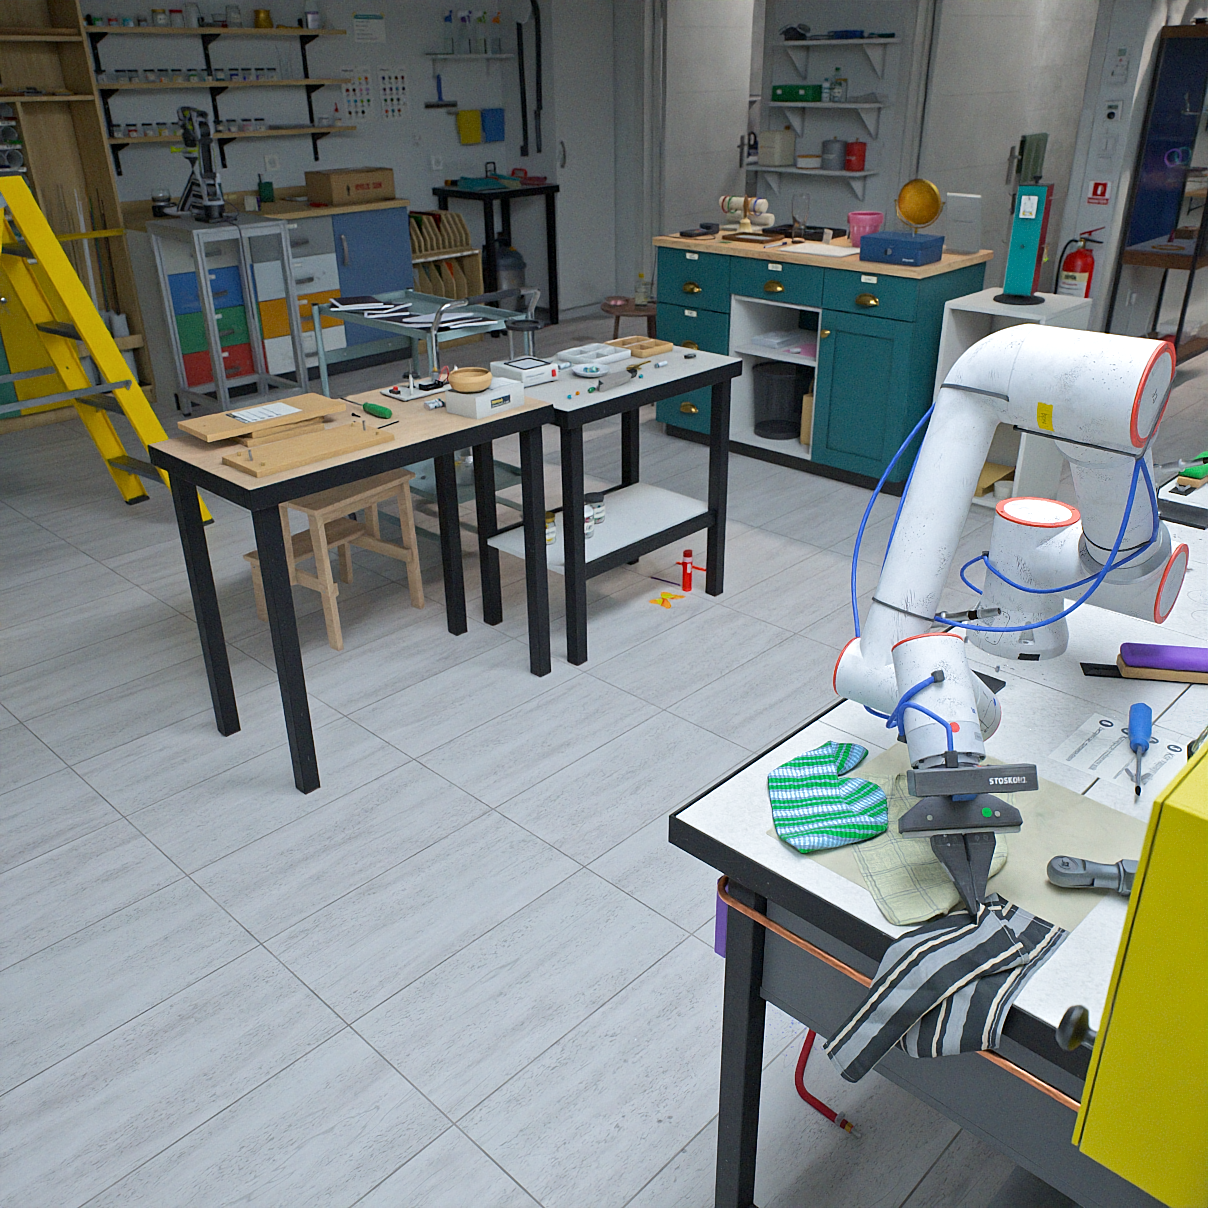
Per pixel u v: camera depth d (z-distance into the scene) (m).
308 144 6.410
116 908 2.370
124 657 3.368
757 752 2.865
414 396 2.942
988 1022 1.079
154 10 5.513
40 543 4.178
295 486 2.420
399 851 2.525
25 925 2.328
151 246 5.289
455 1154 1.828
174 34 5.722
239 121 6.088
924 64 5.948
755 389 4.850
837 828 1.289
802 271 4.396
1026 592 1.653
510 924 2.307
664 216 7.560
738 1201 1.526
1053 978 1.107
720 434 3.446
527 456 2.937
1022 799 1.369
